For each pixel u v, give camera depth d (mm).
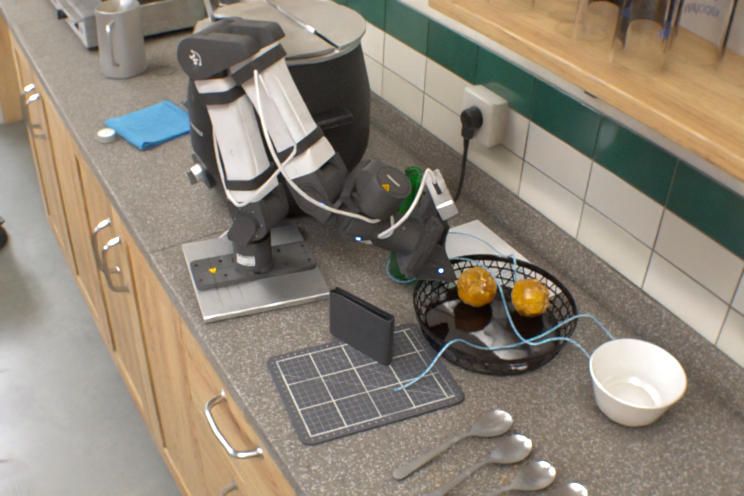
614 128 1166
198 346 1284
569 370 1169
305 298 1267
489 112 1359
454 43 1442
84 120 1761
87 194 1899
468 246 1412
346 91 1340
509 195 1422
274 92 1086
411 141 1652
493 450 1033
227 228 1434
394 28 1597
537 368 1171
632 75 851
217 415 1315
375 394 1116
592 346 1212
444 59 1484
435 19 1478
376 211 1107
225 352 1178
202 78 1102
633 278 1222
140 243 1404
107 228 1777
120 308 1942
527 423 1083
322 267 1351
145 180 1558
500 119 1373
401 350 1190
